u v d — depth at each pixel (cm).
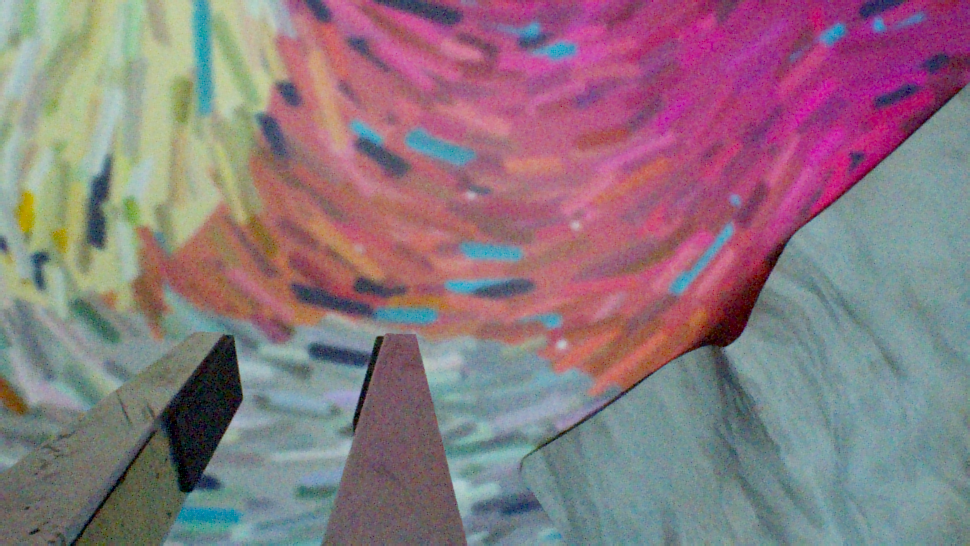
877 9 36.9
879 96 37.6
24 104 33.7
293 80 34.7
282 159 35.2
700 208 37.6
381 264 36.4
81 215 34.7
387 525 10.0
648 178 37.1
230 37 34.1
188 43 34.0
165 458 12.9
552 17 35.4
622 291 37.8
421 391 13.5
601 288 37.7
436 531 9.9
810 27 36.7
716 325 38.6
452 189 36.2
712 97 36.8
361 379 37.2
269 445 37.2
